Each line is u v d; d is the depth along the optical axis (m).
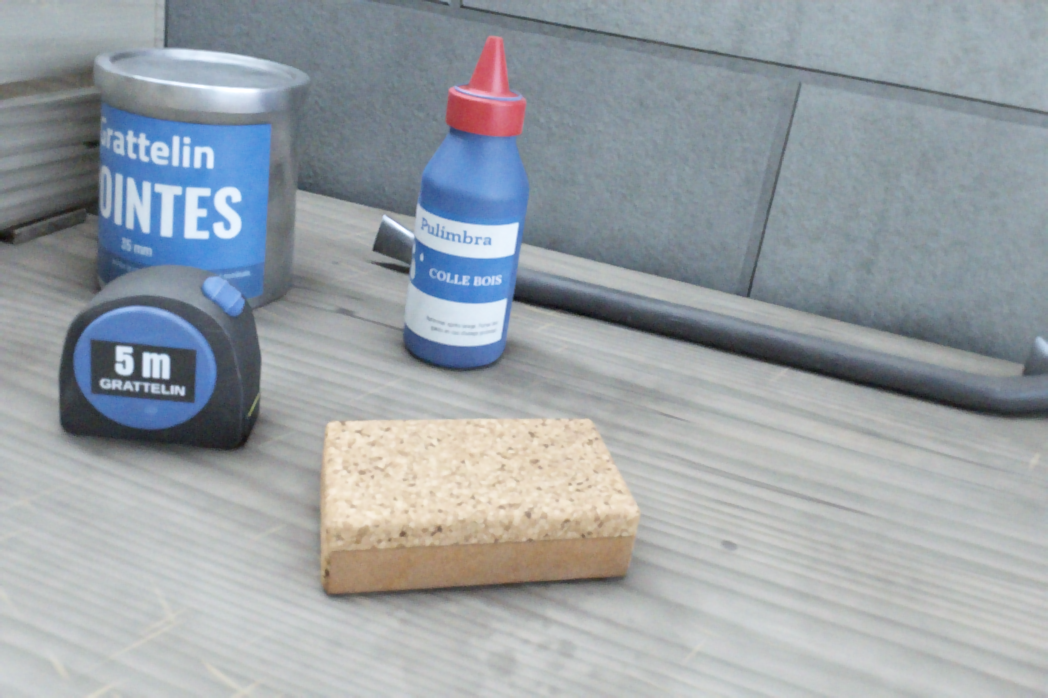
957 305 0.584
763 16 0.570
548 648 0.274
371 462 0.305
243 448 0.349
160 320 0.322
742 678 0.274
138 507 0.306
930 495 0.396
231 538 0.299
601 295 0.520
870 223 0.585
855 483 0.396
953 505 0.390
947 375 0.486
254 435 0.358
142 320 0.322
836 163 0.581
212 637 0.257
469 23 0.625
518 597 0.293
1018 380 0.490
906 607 0.319
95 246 0.515
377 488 0.292
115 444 0.338
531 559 0.296
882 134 0.569
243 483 0.328
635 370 0.469
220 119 0.423
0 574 0.267
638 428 0.411
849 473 0.403
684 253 0.625
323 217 0.626
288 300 0.485
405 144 0.662
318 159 0.686
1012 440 0.461
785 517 0.362
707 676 0.273
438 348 0.432
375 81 0.656
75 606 0.260
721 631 0.293
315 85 0.670
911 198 0.574
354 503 0.283
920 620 0.313
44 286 0.456
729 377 0.479
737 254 0.615
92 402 0.331
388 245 0.547
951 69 0.549
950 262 0.578
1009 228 0.563
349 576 0.279
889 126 0.567
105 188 0.441
